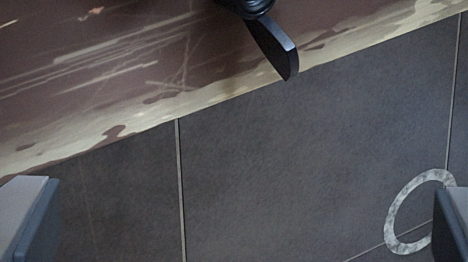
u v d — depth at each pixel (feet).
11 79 1.211
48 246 0.623
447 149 6.097
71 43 1.235
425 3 1.528
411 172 6.000
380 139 5.737
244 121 5.142
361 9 1.464
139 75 1.307
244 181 5.314
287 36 1.295
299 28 1.417
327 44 1.457
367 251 6.093
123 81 1.298
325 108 5.407
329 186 5.673
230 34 1.358
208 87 1.375
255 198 5.407
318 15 1.426
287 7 1.390
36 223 0.593
